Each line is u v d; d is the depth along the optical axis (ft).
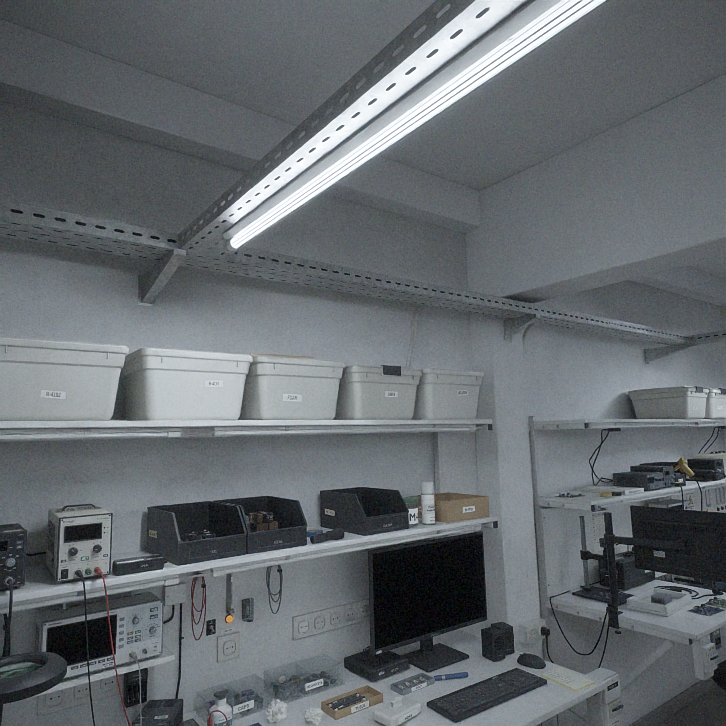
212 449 6.655
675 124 7.054
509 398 9.308
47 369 4.726
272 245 7.485
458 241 9.748
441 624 7.277
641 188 7.354
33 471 5.538
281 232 7.594
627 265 7.520
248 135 7.012
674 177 7.024
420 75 2.978
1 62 5.451
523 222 8.852
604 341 12.245
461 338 9.500
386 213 8.802
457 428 7.620
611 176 7.703
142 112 6.231
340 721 5.667
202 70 6.340
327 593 7.116
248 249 6.066
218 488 6.642
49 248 5.861
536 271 8.600
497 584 8.851
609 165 7.736
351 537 6.424
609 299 12.584
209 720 5.142
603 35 5.948
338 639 7.133
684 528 8.434
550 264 8.405
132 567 4.933
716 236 6.598
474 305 8.334
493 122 7.544
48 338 5.756
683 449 13.854
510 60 2.615
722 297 15.455
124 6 5.390
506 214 9.136
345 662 6.912
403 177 8.568
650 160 7.281
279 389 6.048
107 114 6.019
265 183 4.186
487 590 9.003
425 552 7.264
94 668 4.965
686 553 8.308
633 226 7.410
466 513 7.514
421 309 8.496
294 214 7.756
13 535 4.527
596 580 10.641
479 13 2.568
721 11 5.659
